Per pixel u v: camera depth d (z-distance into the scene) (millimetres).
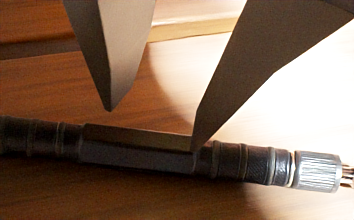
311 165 168
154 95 190
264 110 190
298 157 169
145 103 188
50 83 189
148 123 183
